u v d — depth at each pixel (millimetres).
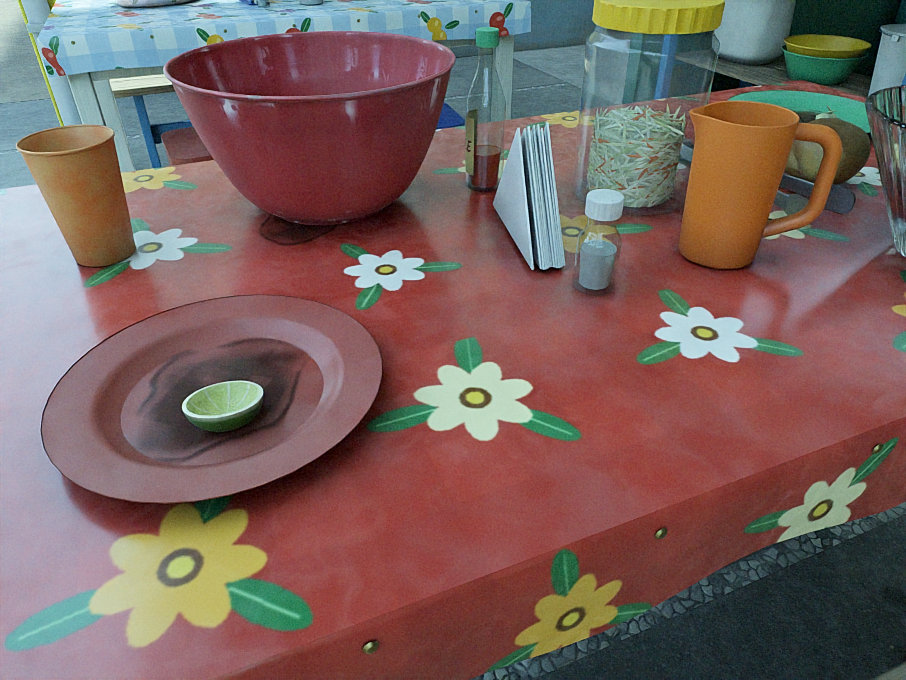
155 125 2518
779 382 470
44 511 377
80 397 436
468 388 466
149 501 360
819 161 722
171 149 1783
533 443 421
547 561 352
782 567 1205
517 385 469
